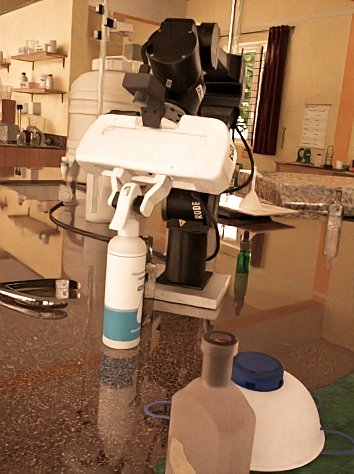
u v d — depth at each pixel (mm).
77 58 4149
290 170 6747
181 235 740
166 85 562
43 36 4502
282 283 865
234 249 1085
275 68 7434
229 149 529
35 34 4640
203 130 542
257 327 658
